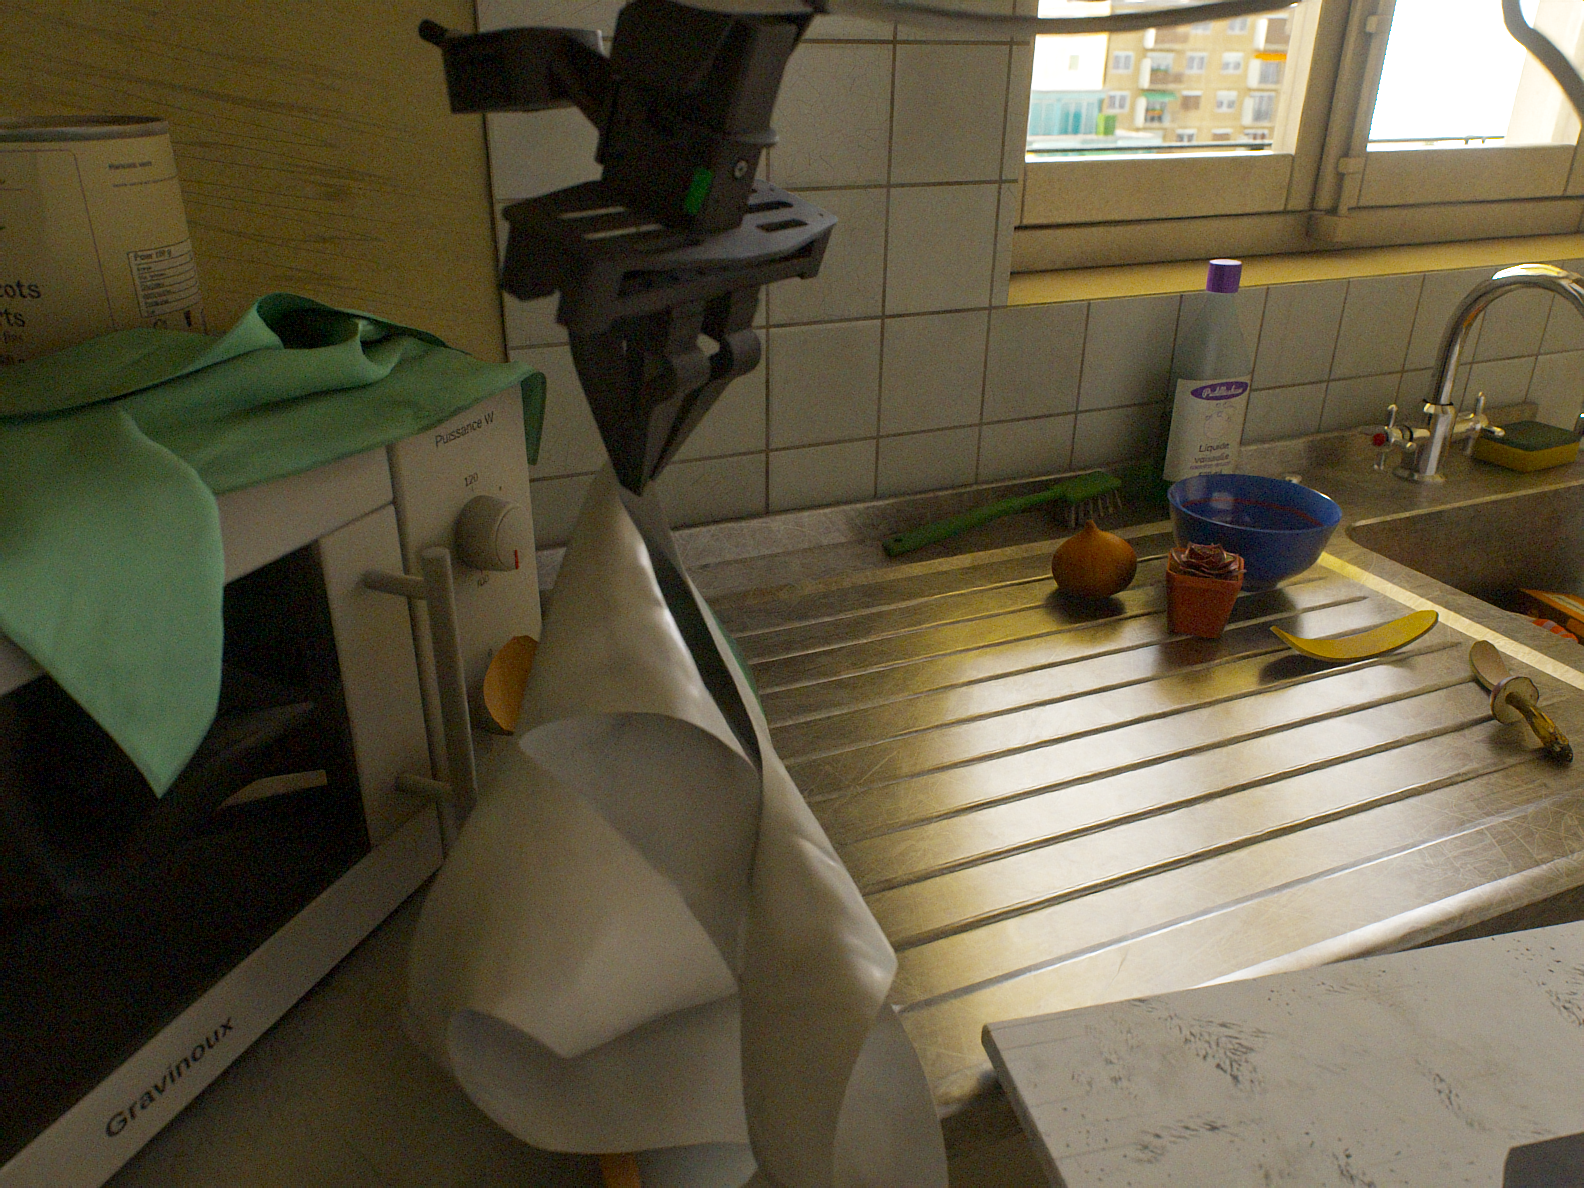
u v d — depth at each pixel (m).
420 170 0.834
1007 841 0.686
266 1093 0.508
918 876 0.653
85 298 0.537
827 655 0.893
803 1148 0.404
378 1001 0.557
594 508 0.457
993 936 0.613
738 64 0.373
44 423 0.472
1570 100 0.296
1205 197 1.264
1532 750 0.775
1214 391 1.107
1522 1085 0.494
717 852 0.463
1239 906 0.626
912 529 1.102
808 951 0.424
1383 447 1.210
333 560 0.510
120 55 0.740
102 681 0.392
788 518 1.044
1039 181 1.177
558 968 0.380
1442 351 1.198
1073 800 0.724
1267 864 0.669
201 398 0.503
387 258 0.848
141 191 0.541
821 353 1.007
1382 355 1.273
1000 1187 0.578
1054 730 0.798
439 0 0.797
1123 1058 0.506
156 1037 0.463
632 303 0.380
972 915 0.627
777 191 0.474
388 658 0.556
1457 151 1.379
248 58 0.767
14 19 0.713
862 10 0.340
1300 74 1.266
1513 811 0.712
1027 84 1.130
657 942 0.401
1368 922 0.615
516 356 0.906
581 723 0.458
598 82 0.417
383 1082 0.514
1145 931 0.611
